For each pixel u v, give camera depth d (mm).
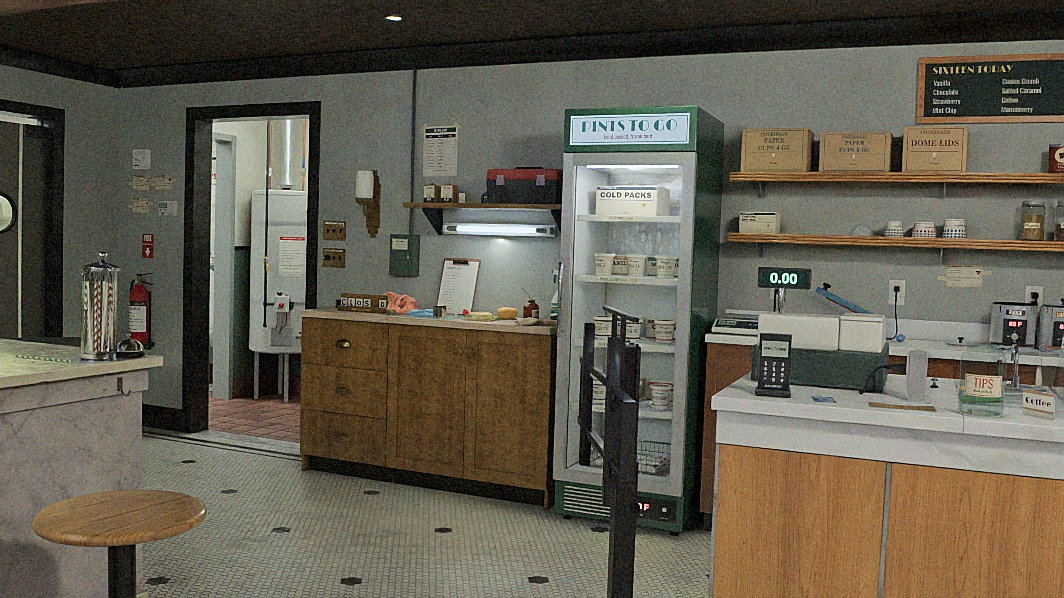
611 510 2545
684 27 4344
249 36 4816
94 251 5919
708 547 3952
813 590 2260
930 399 2370
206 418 5994
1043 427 2025
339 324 4868
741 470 2322
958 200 4039
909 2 3750
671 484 4020
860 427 2200
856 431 2204
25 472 2172
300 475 4936
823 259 4282
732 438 2326
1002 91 3938
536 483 4442
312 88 5402
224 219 7105
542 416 4417
